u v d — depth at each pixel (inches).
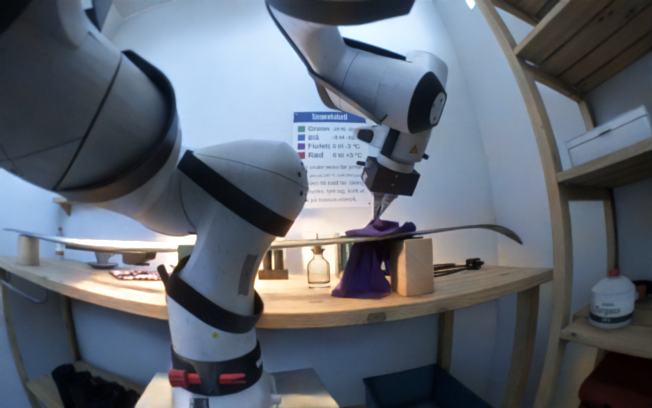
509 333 31.03
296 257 33.61
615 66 9.41
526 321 16.39
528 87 14.02
